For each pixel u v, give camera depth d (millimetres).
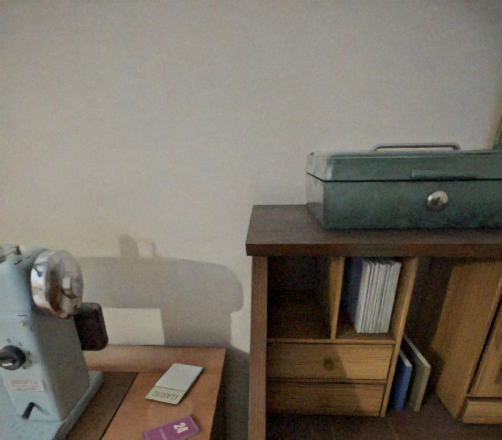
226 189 610
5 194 636
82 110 568
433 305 609
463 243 352
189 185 611
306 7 495
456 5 485
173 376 630
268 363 510
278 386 527
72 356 517
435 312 602
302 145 573
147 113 565
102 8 508
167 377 626
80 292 462
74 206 638
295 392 531
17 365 438
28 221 656
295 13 498
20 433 482
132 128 576
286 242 366
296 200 612
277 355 503
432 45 506
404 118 548
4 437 476
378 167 377
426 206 396
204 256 667
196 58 528
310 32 507
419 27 498
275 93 543
